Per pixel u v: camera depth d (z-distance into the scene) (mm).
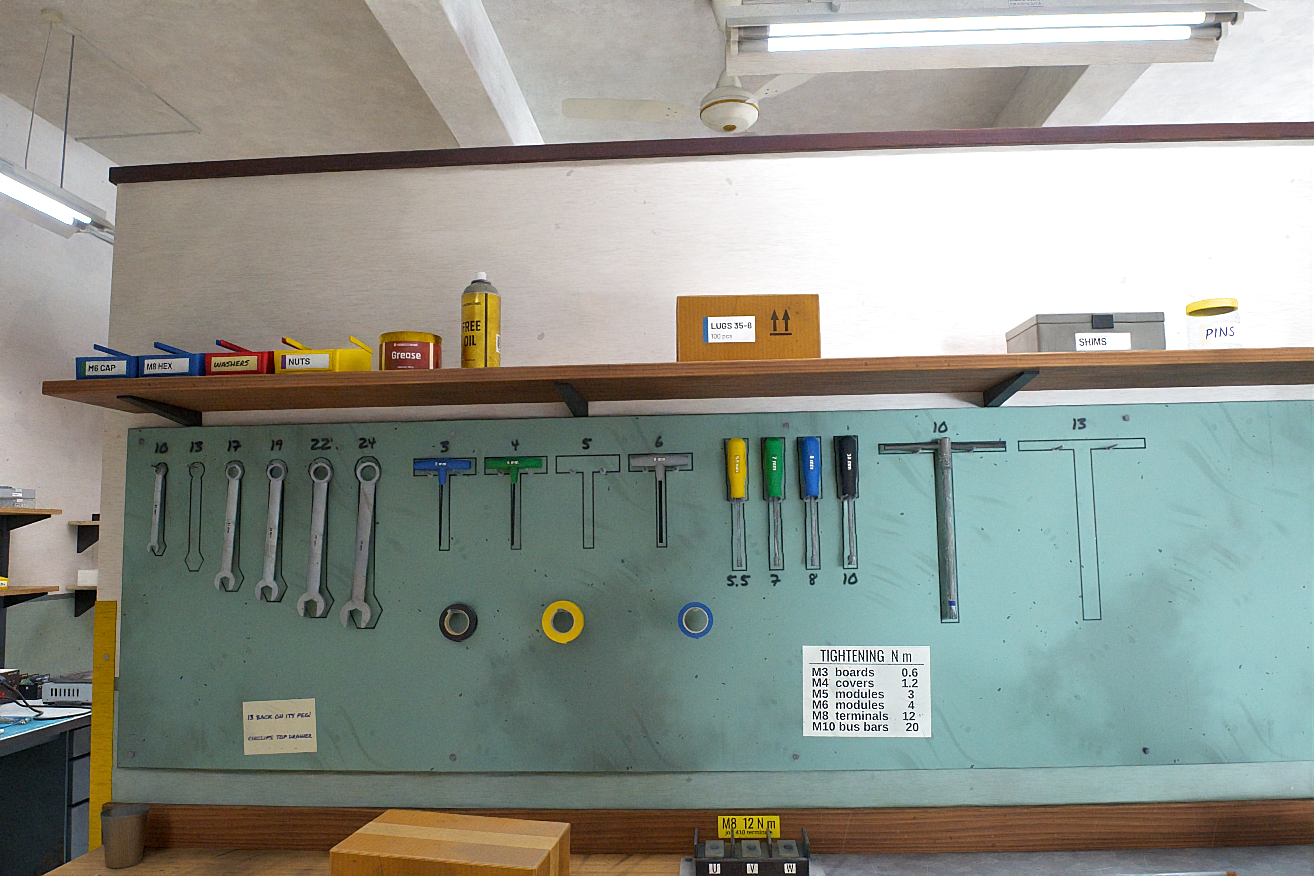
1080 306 1572
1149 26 2241
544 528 1563
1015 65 2319
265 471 1601
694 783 1525
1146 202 1584
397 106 4067
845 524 1536
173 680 1571
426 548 1571
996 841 1460
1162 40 2264
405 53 3051
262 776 1565
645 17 3399
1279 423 1513
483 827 1191
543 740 1526
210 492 1602
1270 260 1562
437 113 4146
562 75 3825
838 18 2140
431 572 1566
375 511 1582
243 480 1601
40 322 4036
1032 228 1591
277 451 1603
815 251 1608
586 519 1561
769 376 1371
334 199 1667
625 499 1561
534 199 1646
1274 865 1351
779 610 1527
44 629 4013
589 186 1643
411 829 1172
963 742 1489
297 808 1529
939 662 1504
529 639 1545
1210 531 1501
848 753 1497
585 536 1558
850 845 1472
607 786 1532
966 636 1506
